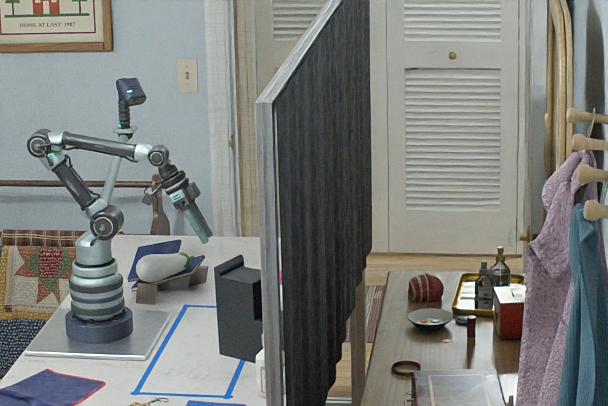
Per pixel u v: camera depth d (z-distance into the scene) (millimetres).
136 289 4127
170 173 3640
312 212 3113
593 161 2179
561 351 2226
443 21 6368
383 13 6371
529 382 2321
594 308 1872
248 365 3611
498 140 6489
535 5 3737
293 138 2789
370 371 3276
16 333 4974
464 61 6390
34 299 4925
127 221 5142
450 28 6373
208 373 3568
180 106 4999
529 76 4254
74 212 5156
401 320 3568
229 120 4993
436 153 6538
